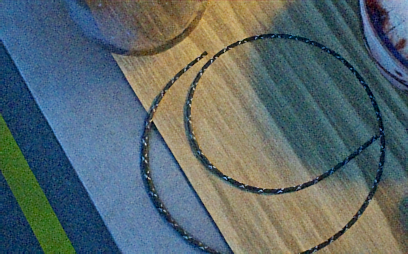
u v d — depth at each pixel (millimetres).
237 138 499
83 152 500
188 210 486
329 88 510
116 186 492
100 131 505
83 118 508
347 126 501
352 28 525
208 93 510
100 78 517
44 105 511
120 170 496
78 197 1365
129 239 480
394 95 508
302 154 495
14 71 1448
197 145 495
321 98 508
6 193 1369
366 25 453
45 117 509
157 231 482
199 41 523
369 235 477
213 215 483
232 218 482
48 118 508
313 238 477
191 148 498
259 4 532
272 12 530
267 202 485
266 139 499
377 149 496
